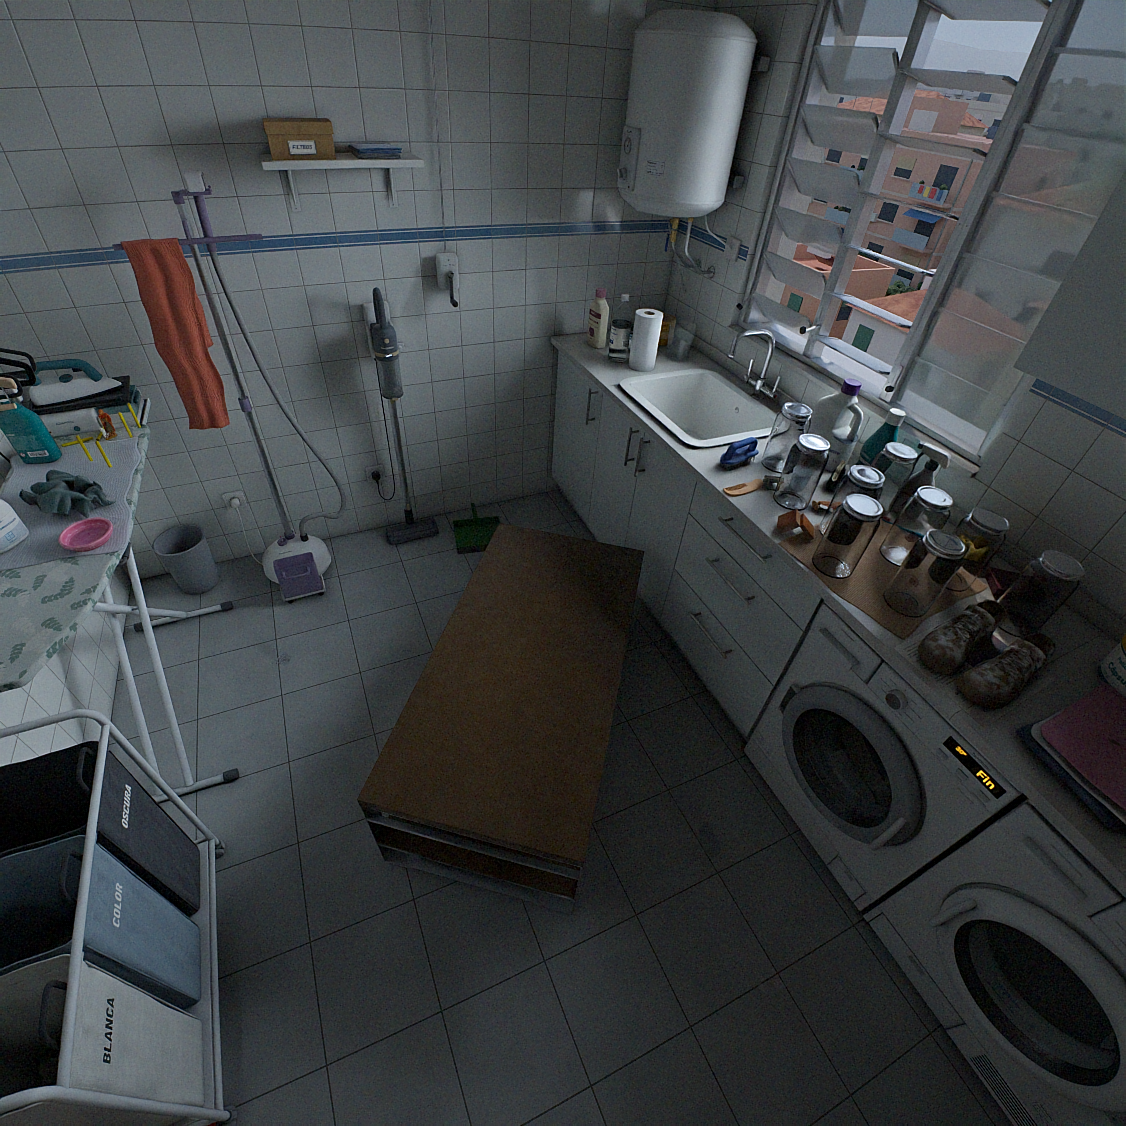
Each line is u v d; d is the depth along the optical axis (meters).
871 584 1.455
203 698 2.104
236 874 1.663
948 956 1.330
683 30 1.685
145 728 1.792
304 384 2.298
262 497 2.538
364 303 2.182
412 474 2.790
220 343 2.073
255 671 2.210
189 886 1.466
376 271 2.138
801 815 1.821
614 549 2.205
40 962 0.904
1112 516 1.314
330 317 2.176
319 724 2.056
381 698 2.155
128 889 1.149
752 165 2.052
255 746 1.975
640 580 2.459
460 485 2.953
